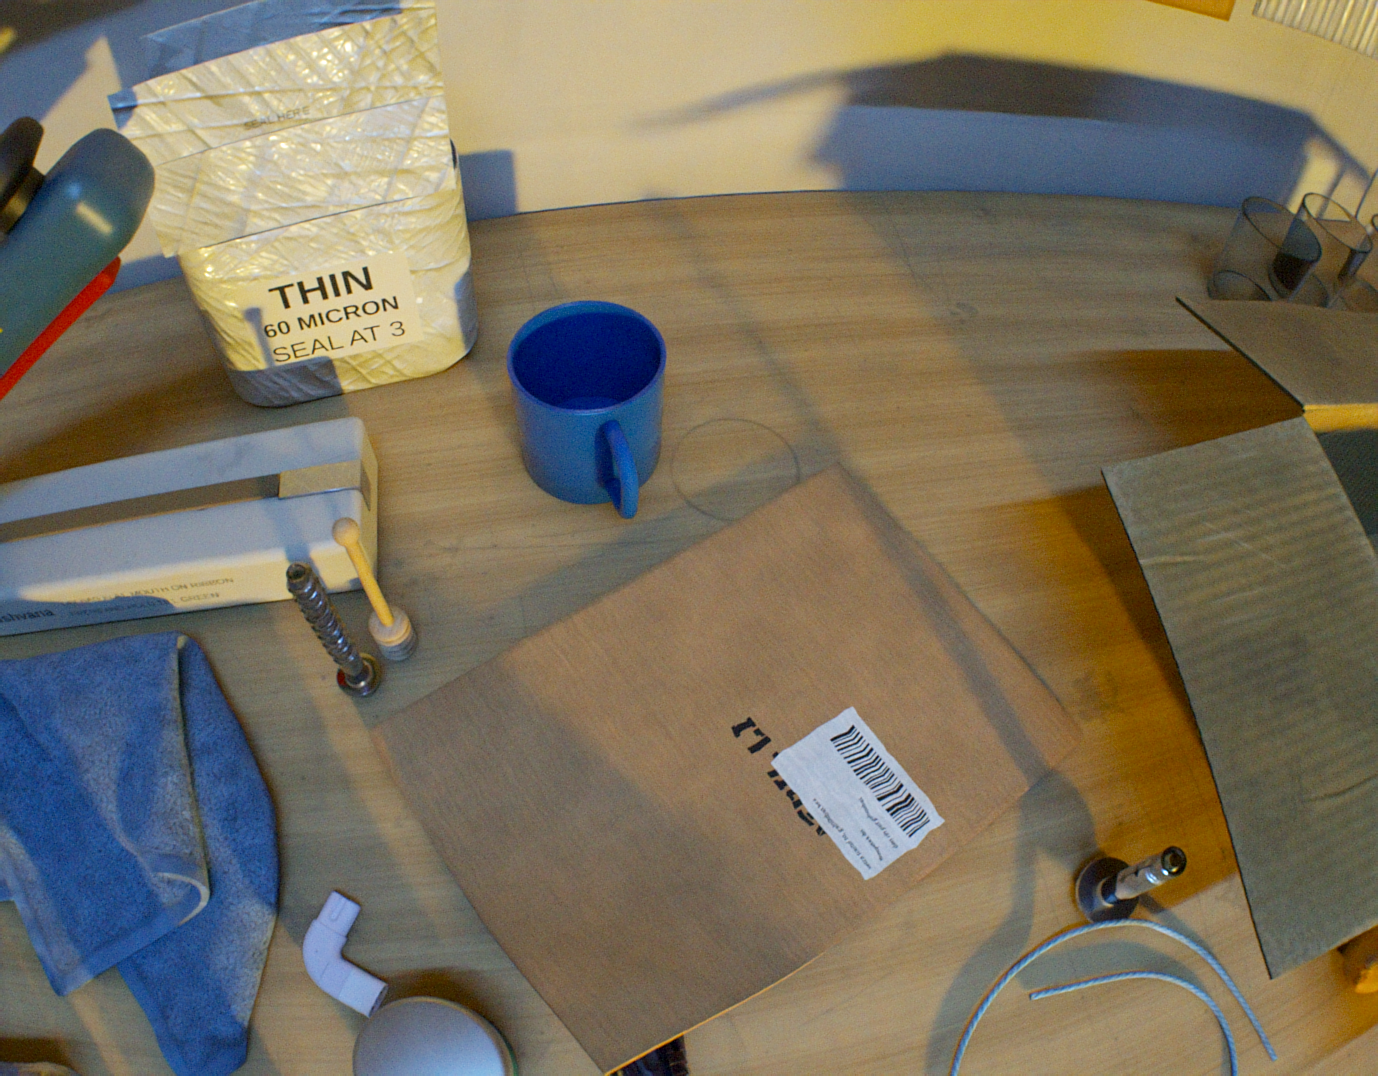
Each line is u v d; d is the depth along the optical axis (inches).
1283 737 11.91
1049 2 21.34
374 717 17.02
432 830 15.67
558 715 17.14
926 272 24.83
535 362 19.56
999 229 26.32
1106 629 18.84
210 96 13.57
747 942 14.49
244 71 13.42
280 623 17.97
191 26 14.31
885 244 25.39
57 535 16.43
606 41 21.12
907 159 26.13
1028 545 19.95
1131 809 16.56
